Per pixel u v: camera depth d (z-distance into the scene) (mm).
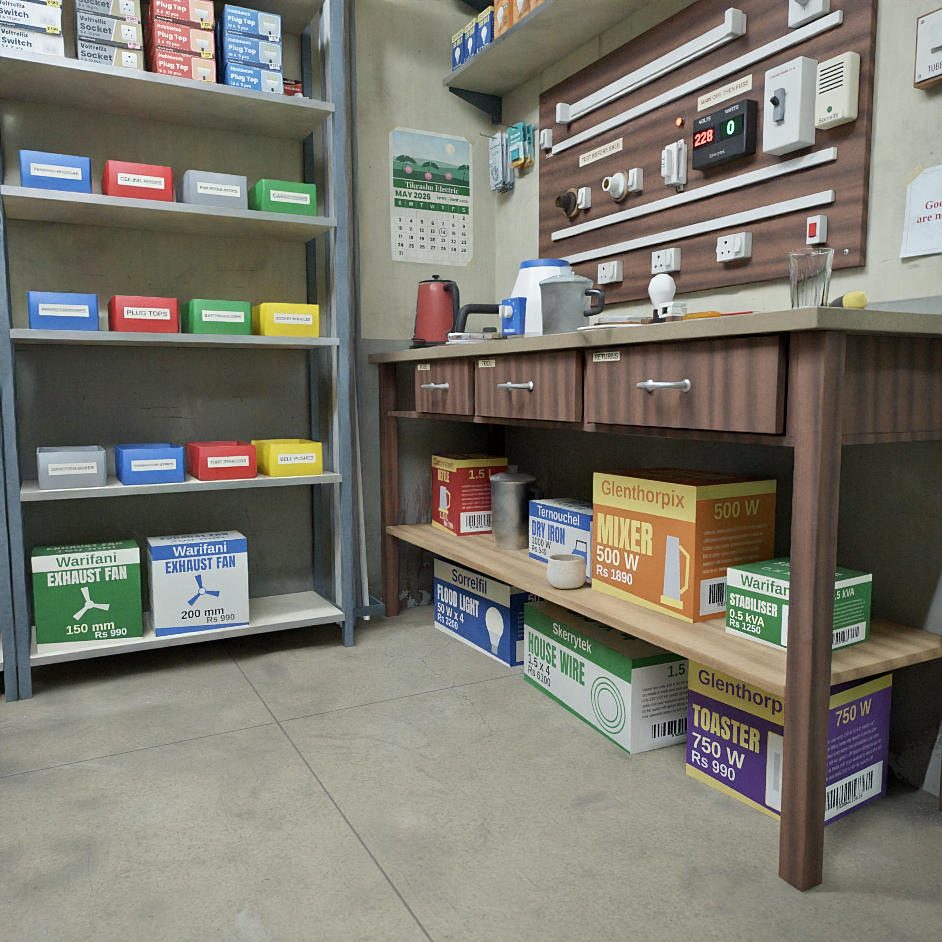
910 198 1441
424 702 1895
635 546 1628
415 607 2714
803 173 1615
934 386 1304
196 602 2115
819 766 1172
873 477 1535
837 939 1080
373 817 1389
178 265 2275
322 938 1085
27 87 1972
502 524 2181
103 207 1948
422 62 2563
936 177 1398
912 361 1271
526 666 2023
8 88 1979
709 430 1337
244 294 2368
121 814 1402
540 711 1840
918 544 1462
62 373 2162
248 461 2144
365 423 2582
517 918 1124
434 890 1187
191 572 2102
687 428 1404
